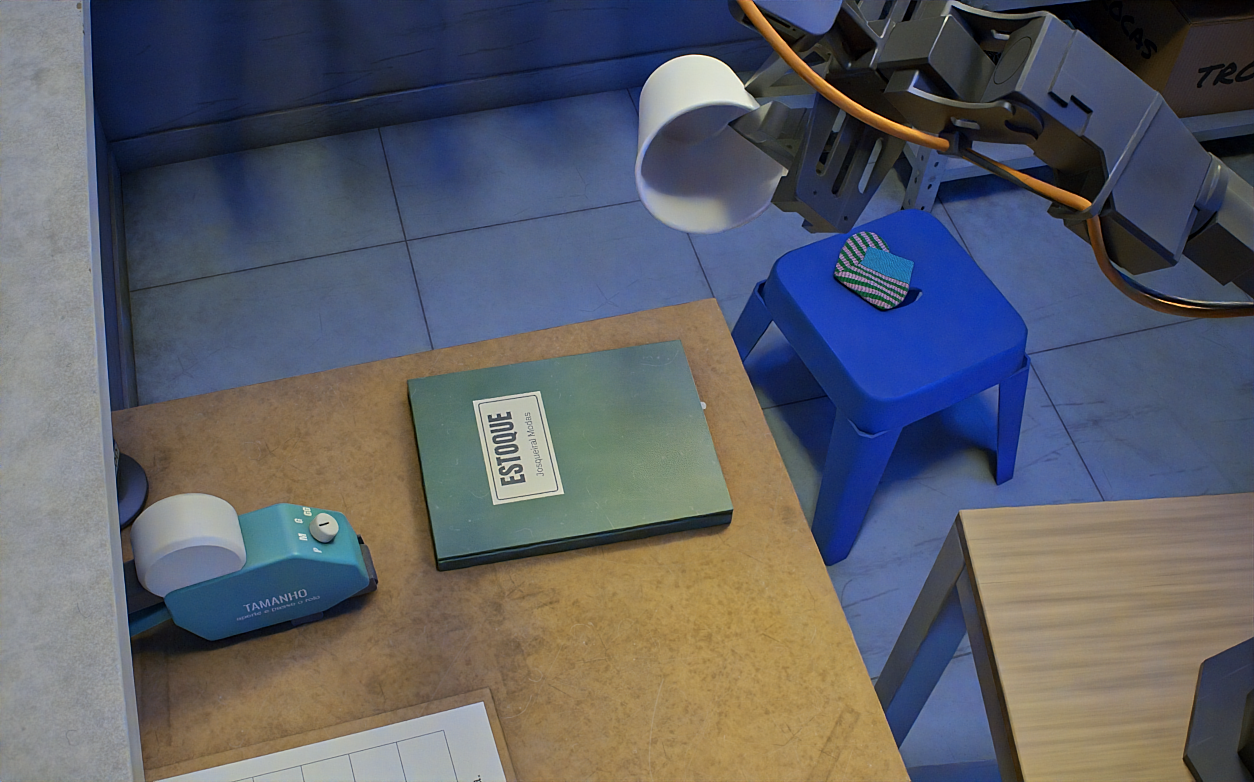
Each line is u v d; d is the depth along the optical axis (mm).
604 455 996
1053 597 1077
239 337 2101
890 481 1999
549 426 1008
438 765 865
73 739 374
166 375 2053
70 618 395
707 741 889
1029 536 1109
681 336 1085
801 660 926
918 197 2249
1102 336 2180
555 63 2386
